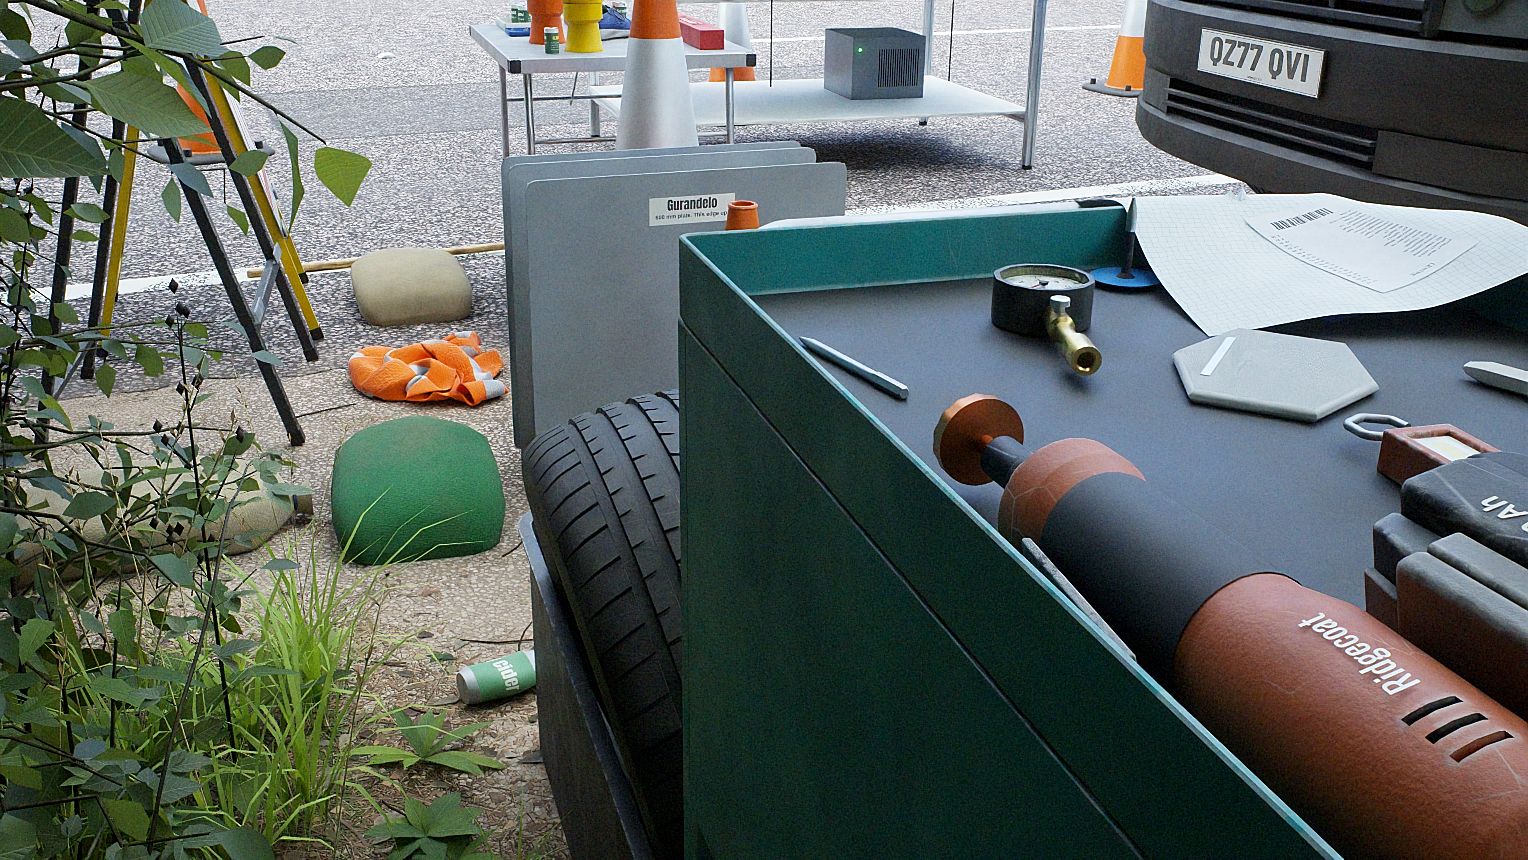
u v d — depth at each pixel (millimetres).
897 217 971
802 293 873
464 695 2040
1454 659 377
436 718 1949
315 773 1795
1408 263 859
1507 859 309
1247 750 382
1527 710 355
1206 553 430
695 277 810
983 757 493
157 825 1387
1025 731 459
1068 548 474
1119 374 740
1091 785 420
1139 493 472
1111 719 404
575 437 1374
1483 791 319
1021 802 467
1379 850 336
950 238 896
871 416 568
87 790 1441
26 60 1388
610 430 1362
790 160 2748
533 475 1343
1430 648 385
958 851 523
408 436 2672
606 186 2482
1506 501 394
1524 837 309
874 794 606
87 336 1622
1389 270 859
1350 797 345
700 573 873
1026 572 446
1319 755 356
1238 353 752
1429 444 607
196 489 1588
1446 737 335
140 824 893
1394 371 750
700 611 884
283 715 1839
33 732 1716
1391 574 412
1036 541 494
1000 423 581
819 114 5489
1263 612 395
